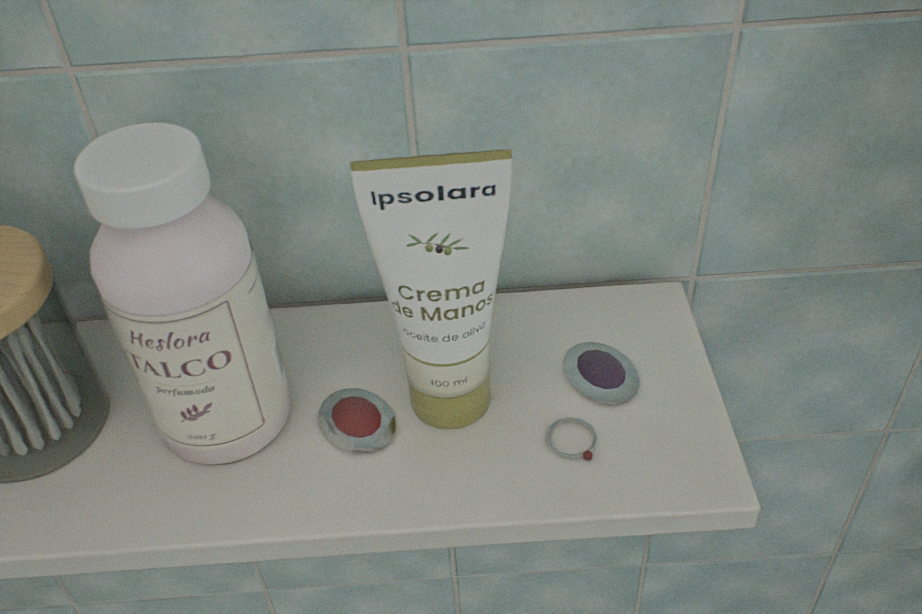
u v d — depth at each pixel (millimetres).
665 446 410
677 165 454
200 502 400
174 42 397
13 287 366
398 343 466
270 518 392
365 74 411
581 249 488
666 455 407
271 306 507
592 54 410
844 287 517
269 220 464
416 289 372
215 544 384
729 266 502
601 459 407
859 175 464
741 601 757
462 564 698
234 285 357
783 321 533
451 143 438
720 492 391
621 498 391
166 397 380
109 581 689
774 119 439
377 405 430
